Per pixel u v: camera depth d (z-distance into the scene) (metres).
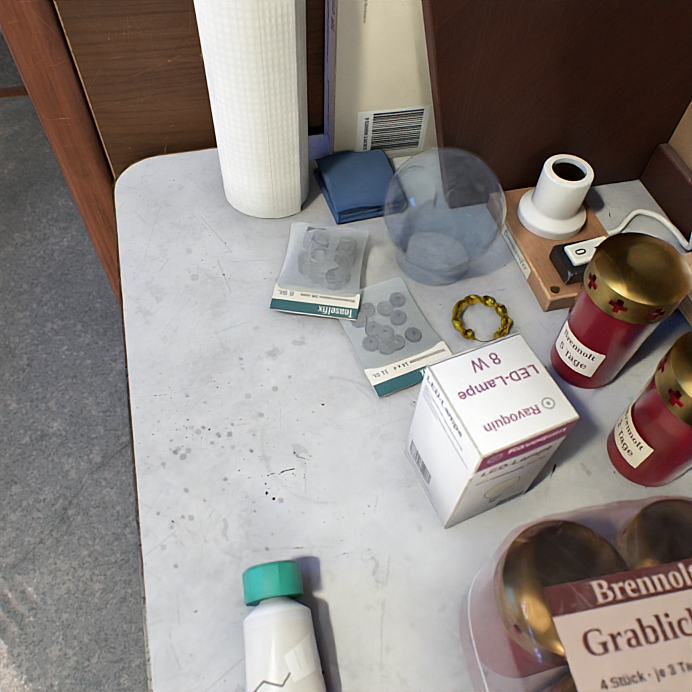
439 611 0.386
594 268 0.402
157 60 0.571
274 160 0.518
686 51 0.506
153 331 0.496
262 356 0.487
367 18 0.502
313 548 0.405
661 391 0.369
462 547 0.409
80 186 0.655
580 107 0.525
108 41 0.546
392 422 0.459
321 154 0.626
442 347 0.492
